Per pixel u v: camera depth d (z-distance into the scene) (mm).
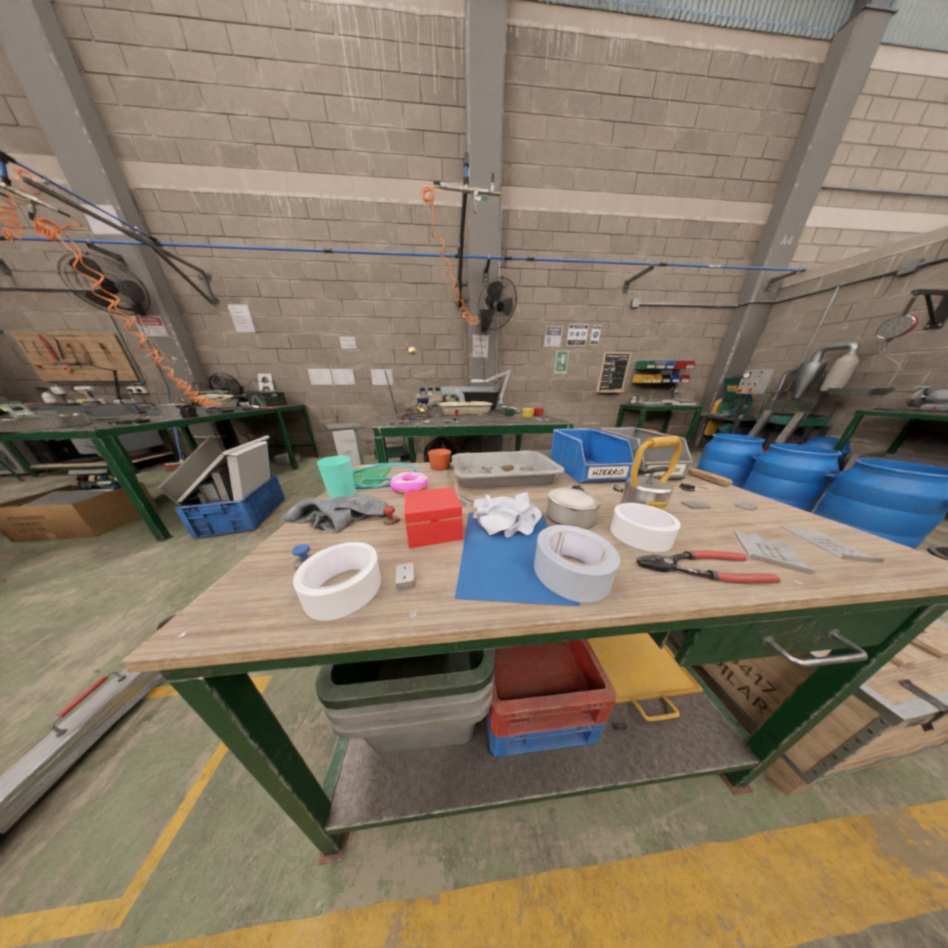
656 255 3214
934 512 1314
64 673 938
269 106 2417
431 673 679
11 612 1195
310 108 2447
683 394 4013
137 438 3196
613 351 3646
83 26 2143
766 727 583
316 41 2289
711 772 593
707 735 642
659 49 2505
